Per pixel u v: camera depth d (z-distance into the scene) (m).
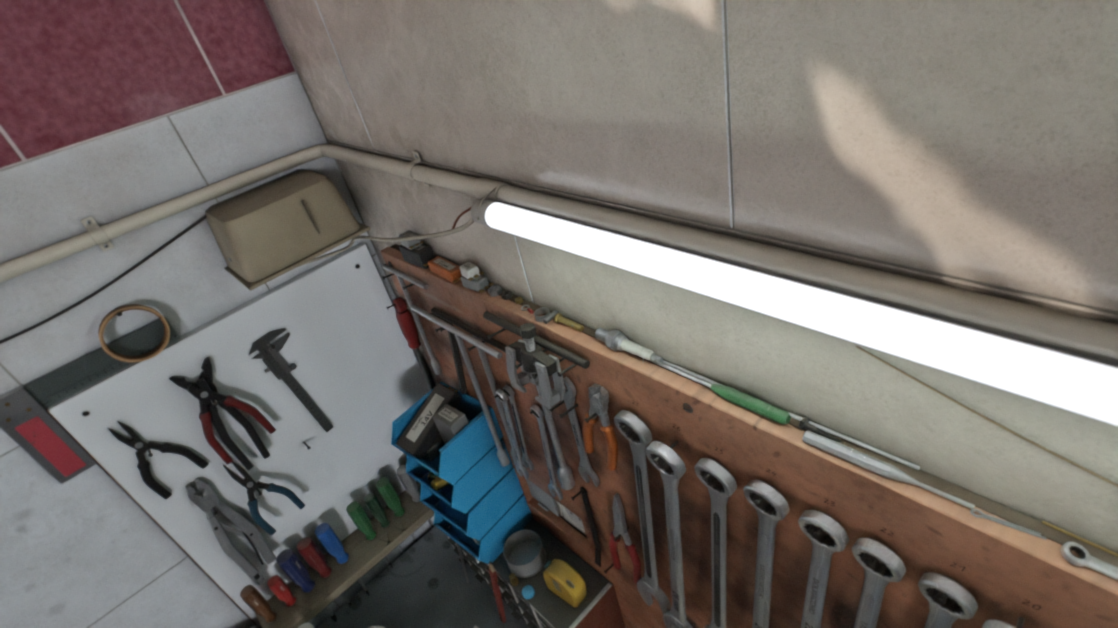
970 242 0.333
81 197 0.772
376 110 0.781
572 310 0.688
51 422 0.809
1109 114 0.263
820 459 0.472
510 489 1.078
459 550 1.197
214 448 0.935
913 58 0.305
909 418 0.426
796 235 0.413
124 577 0.949
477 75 0.581
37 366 0.792
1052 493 0.377
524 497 1.117
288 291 0.976
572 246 0.529
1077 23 0.255
